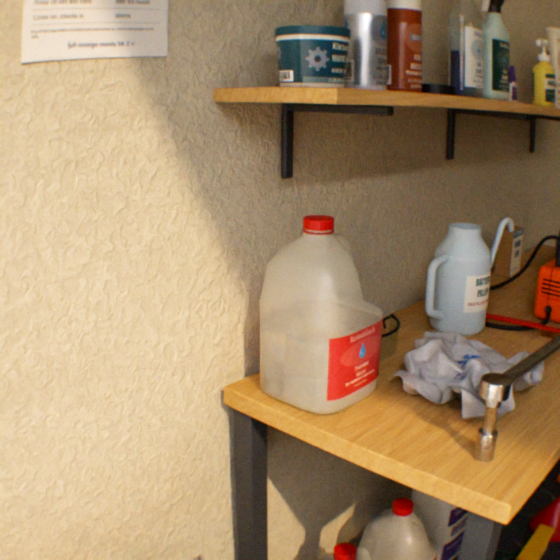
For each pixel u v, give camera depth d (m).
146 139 0.800
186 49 0.813
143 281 0.846
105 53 0.720
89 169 0.747
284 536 1.224
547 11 1.781
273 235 1.020
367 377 0.927
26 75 0.650
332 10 1.013
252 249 0.991
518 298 1.416
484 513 0.698
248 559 1.062
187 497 0.992
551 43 1.531
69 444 0.801
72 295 0.765
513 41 1.589
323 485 1.290
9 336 0.707
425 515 1.362
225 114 0.892
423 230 1.379
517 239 1.582
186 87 0.829
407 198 1.302
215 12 0.833
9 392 0.719
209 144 0.882
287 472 1.183
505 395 0.733
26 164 0.680
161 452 0.931
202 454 0.999
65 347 0.771
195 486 1.001
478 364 0.935
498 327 1.222
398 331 1.214
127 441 0.877
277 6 0.918
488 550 0.720
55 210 0.723
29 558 0.771
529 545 1.329
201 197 0.892
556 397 0.931
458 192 1.473
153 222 0.838
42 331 0.741
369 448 0.808
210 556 1.065
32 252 0.711
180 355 0.923
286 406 0.921
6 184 0.666
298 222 1.060
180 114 0.832
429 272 1.138
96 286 0.790
